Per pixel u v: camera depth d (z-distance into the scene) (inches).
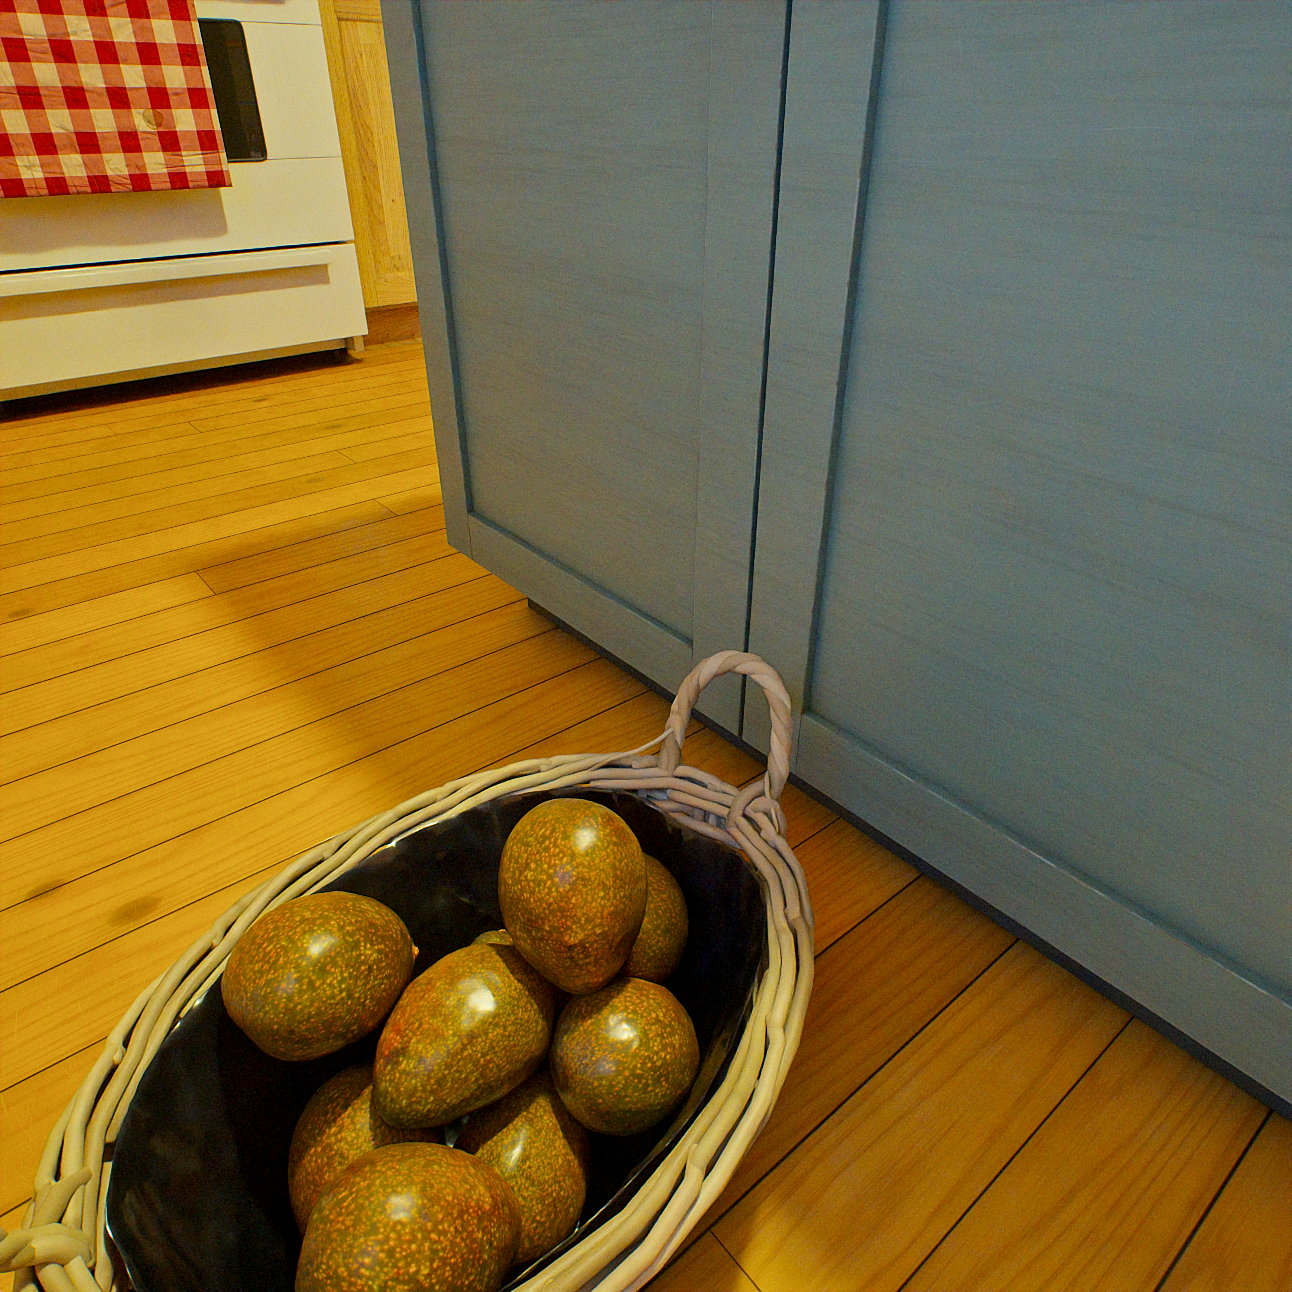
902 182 17.65
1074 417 16.55
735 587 25.17
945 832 22.07
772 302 20.77
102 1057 14.60
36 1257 11.94
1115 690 17.70
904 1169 20.02
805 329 20.29
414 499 53.63
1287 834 16.06
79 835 29.10
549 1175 16.53
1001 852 20.90
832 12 17.27
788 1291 17.96
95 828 29.38
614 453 28.05
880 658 22.25
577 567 32.07
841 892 27.02
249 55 65.03
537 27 24.33
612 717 34.68
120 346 67.24
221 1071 16.27
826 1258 18.48
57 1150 13.56
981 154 16.28
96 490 54.86
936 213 17.31
